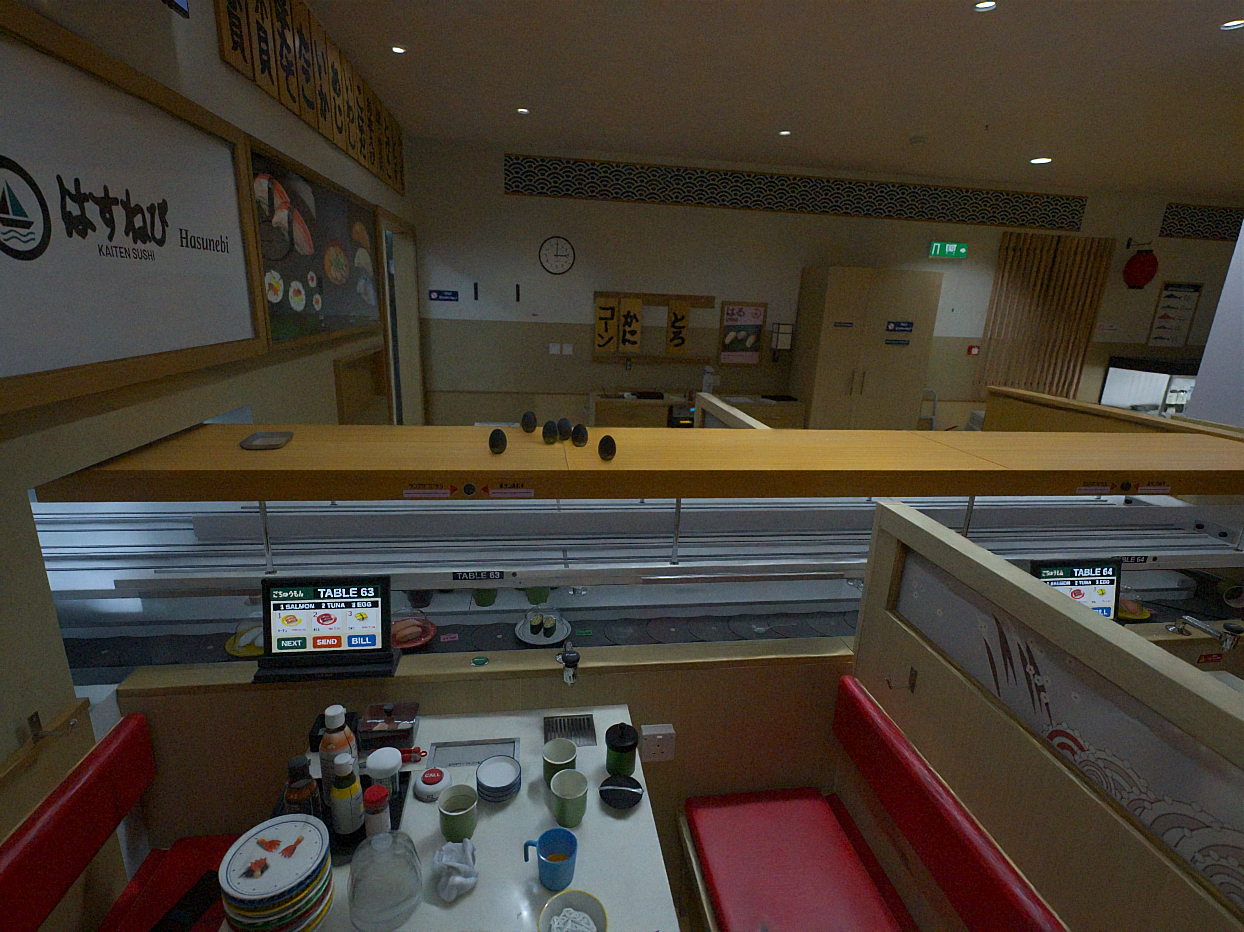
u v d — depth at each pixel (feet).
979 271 18.332
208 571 4.727
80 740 4.008
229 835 4.772
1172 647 5.760
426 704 4.819
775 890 4.511
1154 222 18.683
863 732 4.806
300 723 4.711
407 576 4.710
